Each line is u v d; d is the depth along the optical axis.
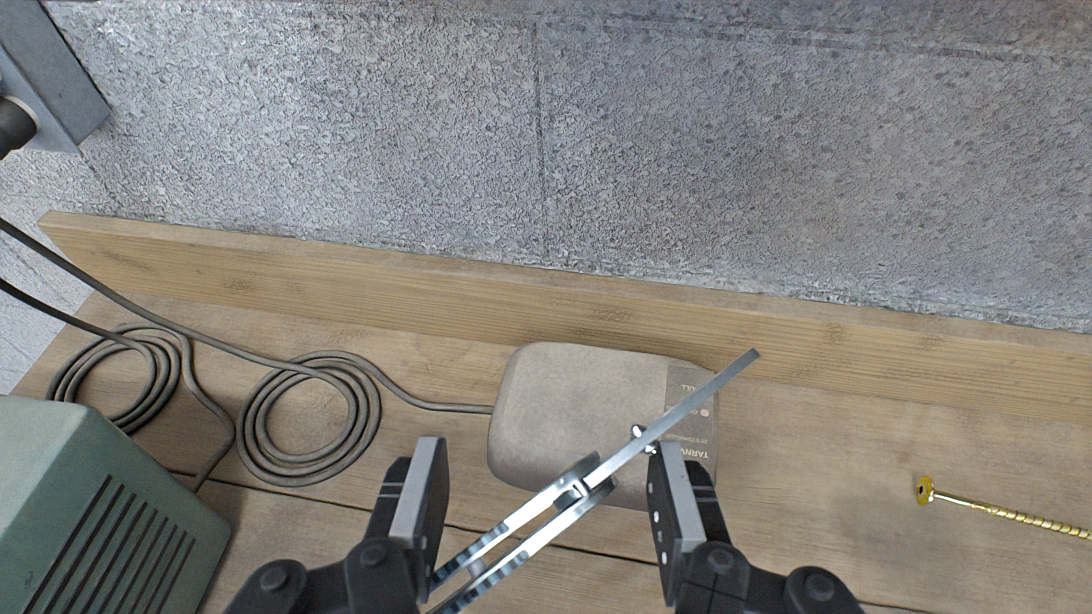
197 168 0.506
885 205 0.405
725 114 0.376
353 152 0.459
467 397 0.522
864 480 0.463
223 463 0.493
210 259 0.537
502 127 0.416
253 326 0.578
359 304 0.547
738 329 0.473
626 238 0.475
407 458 0.162
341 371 0.535
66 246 0.567
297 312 0.579
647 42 0.350
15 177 0.564
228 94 0.438
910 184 0.388
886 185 0.393
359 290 0.530
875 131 0.365
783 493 0.460
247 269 0.538
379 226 0.520
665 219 0.452
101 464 0.324
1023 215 0.390
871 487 0.460
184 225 0.573
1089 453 0.468
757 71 0.350
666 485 0.148
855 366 0.481
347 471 0.485
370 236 0.536
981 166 0.369
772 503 0.456
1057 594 0.409
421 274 0.496
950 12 0.306
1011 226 0.398
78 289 0.711
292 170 0.487
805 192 0.409
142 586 0.360
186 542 0.397
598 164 0.425
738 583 0.122
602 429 0.431
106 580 0.334
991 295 0.448
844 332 0.452
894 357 0.463
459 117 0.416
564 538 0.446
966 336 0.433
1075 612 0.401
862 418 0.495
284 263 0.520
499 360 0.544
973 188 0.382
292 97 0.429
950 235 0.413
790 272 0.470
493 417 0.450
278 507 0.469
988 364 0.448
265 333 0.573
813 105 0.360
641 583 0.426
